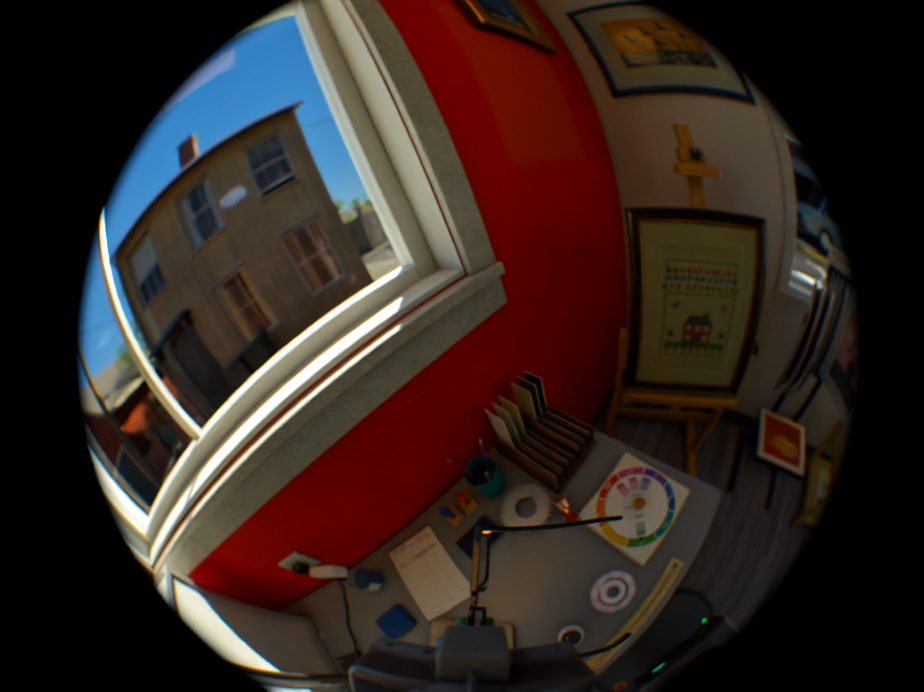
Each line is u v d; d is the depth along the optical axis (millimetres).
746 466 580
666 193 619
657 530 282
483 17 155
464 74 260
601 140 623
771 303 414
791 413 378
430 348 403
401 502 478
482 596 318
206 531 157
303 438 293
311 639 185
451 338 426
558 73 385
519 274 513
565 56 368
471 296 428
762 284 297
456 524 465
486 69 275
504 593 313
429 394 447
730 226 310
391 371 367
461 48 219
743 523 380
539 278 563
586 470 473
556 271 604
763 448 416
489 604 299
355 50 144
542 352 662
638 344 664
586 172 594
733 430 780
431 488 529
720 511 536
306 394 293
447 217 356
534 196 476
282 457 273
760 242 253
